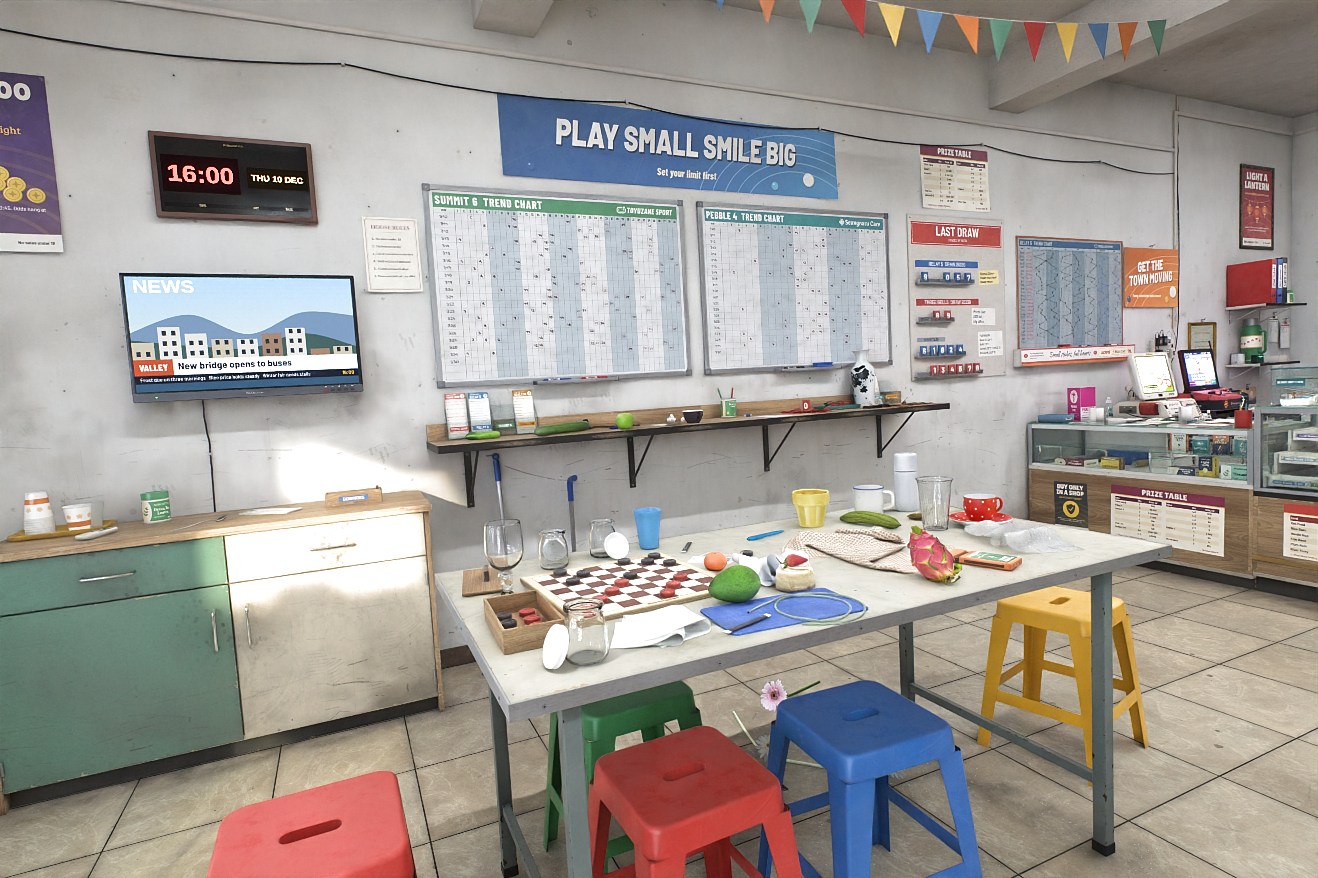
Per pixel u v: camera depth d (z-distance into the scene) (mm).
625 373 3267
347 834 1074
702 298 3415
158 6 2471
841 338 3781
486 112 2967
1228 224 5264
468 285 2952
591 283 3178
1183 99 4966
